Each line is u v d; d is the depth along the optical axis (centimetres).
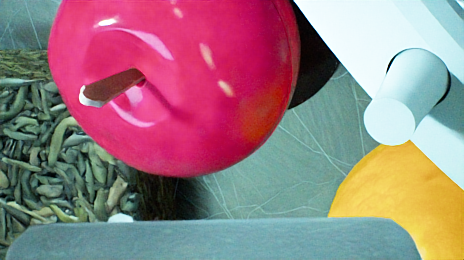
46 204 40.4
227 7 31.8
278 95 32.9
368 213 32.3
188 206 41.3
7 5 40.5
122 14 31.9
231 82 32.0
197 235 9.6
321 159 38.5
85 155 38.9
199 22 31.6
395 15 17.3
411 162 32.4
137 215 39.2
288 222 9.8
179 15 31.6
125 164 38.5
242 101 32.3
